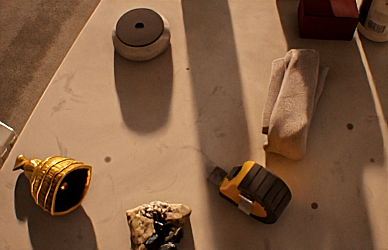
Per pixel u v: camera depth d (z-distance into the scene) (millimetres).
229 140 635
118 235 586
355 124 640
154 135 641
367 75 672
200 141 636
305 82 622
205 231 585
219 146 632
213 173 609
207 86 670
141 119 652
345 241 573
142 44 666
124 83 676
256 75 676
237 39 702
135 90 671
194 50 696
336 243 573
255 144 632
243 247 575
